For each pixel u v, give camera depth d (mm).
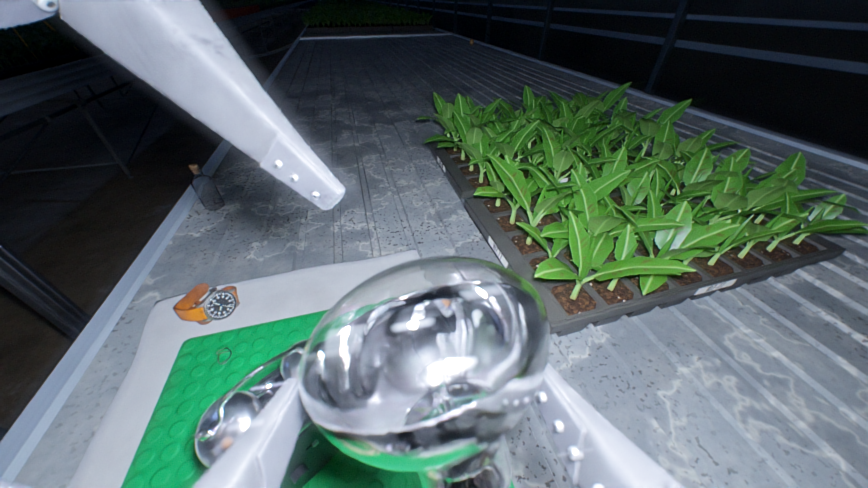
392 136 1031
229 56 95
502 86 1591
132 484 296
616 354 408
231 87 93
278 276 518
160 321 447
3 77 1640
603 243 407
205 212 671
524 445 324
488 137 668
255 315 455
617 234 408
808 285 502
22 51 1762
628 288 422
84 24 89
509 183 456
